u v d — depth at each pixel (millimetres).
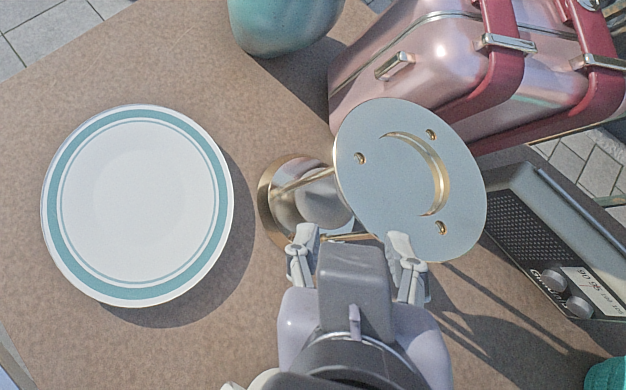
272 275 374
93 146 401
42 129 411
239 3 406
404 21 332
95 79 447
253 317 355
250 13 398
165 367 328
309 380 98
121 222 374
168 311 348
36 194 380
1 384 419
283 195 386
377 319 122
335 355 111
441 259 234
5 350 469
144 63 466
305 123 457
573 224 353
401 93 325
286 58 497
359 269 128
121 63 462
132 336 336
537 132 318
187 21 504
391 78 335
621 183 1316
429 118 280
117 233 369
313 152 441
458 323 376
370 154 260
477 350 367
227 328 348
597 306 355
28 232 363
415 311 138
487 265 406
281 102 466
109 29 482
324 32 405
